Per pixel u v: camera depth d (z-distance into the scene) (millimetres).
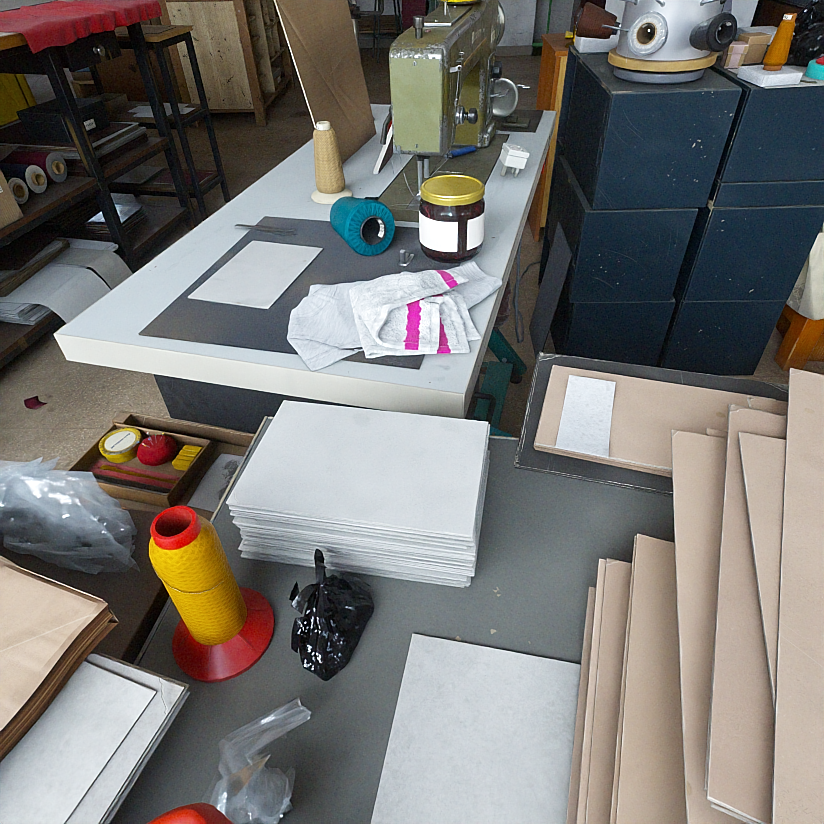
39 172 2048
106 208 2256
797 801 250
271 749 366
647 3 1309
